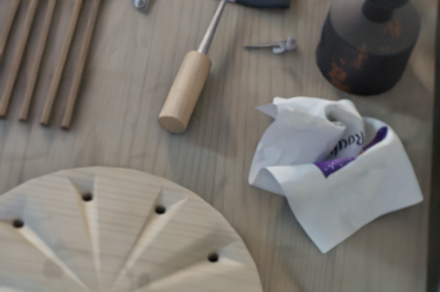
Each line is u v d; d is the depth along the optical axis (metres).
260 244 1.143
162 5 1.293
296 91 1.250
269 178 1.150
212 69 1.253
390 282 1.137
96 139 1.187
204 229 1.111
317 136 1.159
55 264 1.073
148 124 1.205
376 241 1.160
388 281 1.137
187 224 1.111
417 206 1.188
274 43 1.277
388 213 1.180
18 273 1.063
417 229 1.173
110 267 1.077
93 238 1.092
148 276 1.077
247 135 1.211
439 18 1.393
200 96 1.232
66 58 1.232
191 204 1.124
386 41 1.198
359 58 1.204
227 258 1.097
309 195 1.136
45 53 1.239
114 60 1.244
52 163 1.166
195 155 1.191
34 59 1.225
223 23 1.289
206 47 1.244
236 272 1.090
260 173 1.147
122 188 1.125
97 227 1.099
